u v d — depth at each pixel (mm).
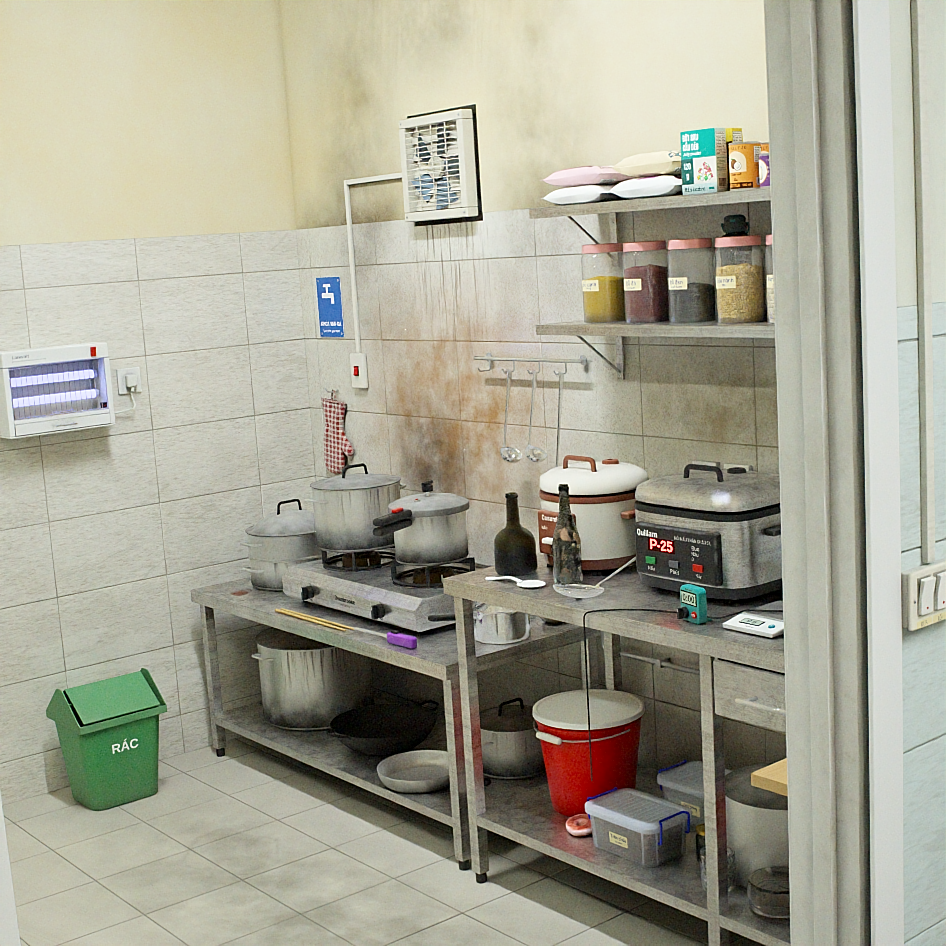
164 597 5023
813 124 1642
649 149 3846
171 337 4957
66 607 4798
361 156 4856
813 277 1674
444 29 4426
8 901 1054
